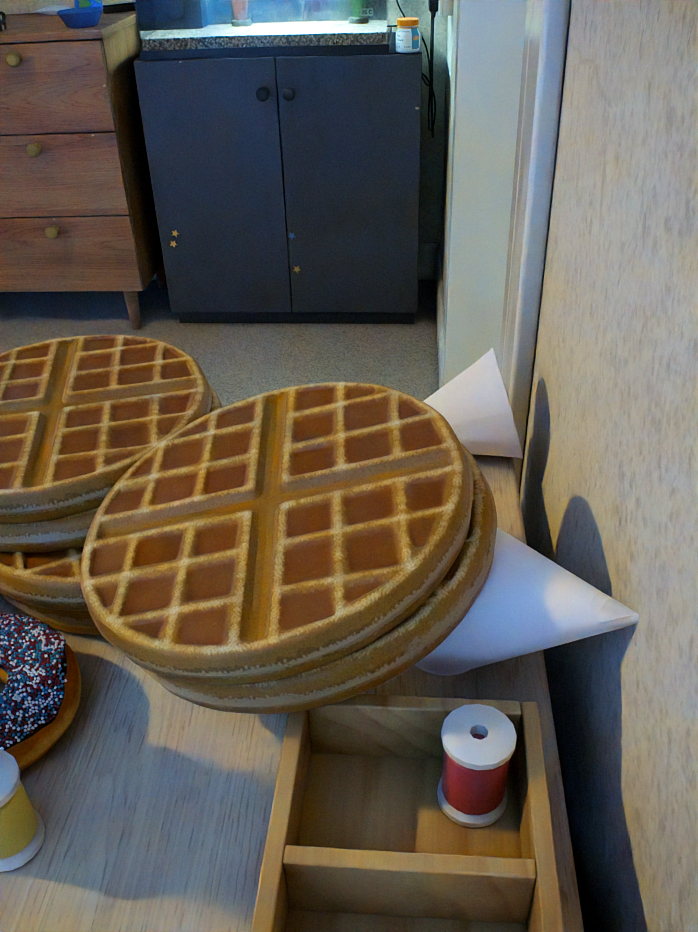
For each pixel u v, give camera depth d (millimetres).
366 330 2371
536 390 570
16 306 2587
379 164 2103
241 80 2008
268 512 364
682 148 263
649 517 296
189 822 340
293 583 321
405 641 312
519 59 1371
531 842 292
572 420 442
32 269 2272
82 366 508
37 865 325
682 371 262
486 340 1674
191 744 371
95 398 479
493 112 1423
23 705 354
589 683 387
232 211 2200
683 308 262
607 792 346
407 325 2389
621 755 325
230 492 375
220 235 2241
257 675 305
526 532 607
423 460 361
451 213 1537
